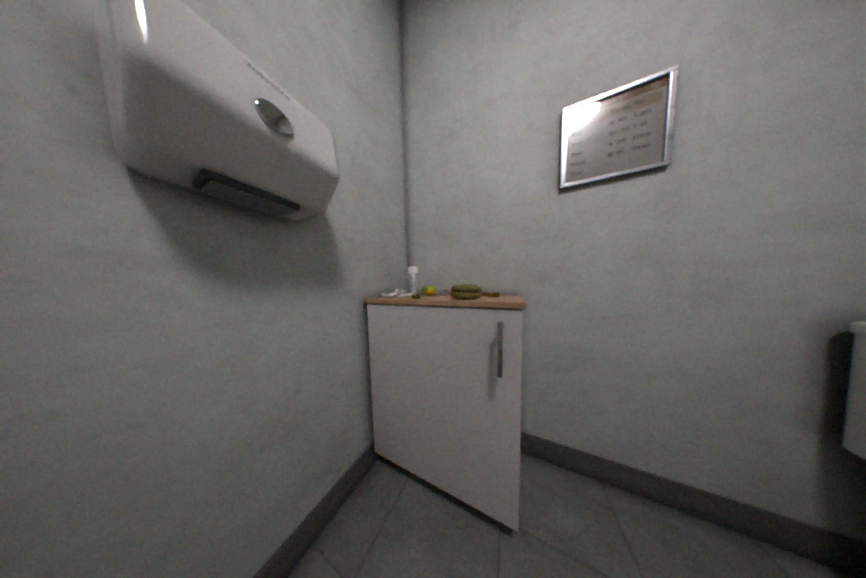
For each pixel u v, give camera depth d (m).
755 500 0.476
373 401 0.664
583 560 0.447
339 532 0.506
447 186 0.797
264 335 0.387
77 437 0.220
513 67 0.647
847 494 0.415
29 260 0.197
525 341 0.702
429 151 0.823
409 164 0.877
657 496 0.559
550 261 0.643
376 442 0.675
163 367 0.275
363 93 0.635
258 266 0.377
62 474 0.213
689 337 0.506
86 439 0.225
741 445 0.480
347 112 0.575
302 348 0.459
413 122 0.849
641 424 0.567
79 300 0.220
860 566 0.412
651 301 0.535
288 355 0.430
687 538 0.482
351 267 0.597
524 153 0.653
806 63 0.396
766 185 0.431
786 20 0.402
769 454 0.460
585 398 0.628
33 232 0.199
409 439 0.598
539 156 0.633
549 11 0.589
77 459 0.221
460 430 0.507
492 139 0.698
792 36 0.401
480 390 0.470
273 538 0.407
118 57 0.171
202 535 0.312
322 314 0.507
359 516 0.541
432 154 0.818
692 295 0.498
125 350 0.247
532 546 0.472
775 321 0.440
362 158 0.635
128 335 0.249
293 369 0.440
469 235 0.770
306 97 0.460
